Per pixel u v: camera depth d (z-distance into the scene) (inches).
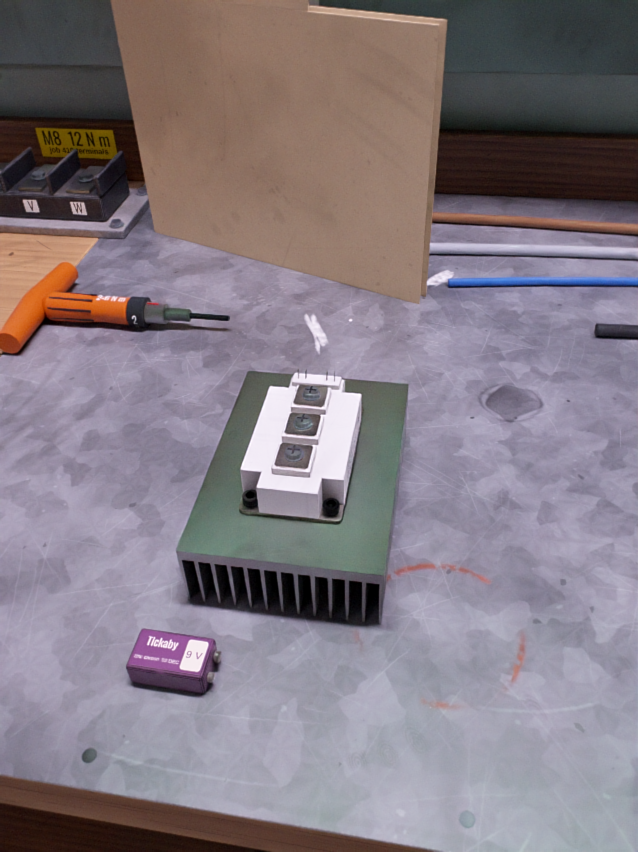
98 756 14.86
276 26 23.63
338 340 25.57
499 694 15.57
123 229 31.68
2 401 23.62
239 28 24.35
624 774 14.26
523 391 23.14
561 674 15.87
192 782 14.41
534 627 16.76
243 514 17.21
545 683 15.72
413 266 26.27
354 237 26.86
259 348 25.36
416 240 25.58
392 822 13.74
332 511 16.70
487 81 31.81
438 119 23.27
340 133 24.68
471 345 25.08
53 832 38.85
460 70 30.99
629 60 29.67
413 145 23.58
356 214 26.23
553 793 14.03
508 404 22.67
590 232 30.89
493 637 16.60
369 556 16.16
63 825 39.10
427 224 25.66
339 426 17.99
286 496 16.55
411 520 19.28
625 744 14.69
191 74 26.40
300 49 23.66
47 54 33.55
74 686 16.03
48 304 26.35
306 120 25.06
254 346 25.46
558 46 29.78
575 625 16.76
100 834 38.70
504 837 13.48
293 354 25.03
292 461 16.73
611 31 29.12
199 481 20.62
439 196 34.01
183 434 22.13
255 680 16.00
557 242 30.33
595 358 24.30
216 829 14.68
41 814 39.55
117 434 22.23
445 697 15.56
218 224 29.98
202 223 30.41
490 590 17.55
